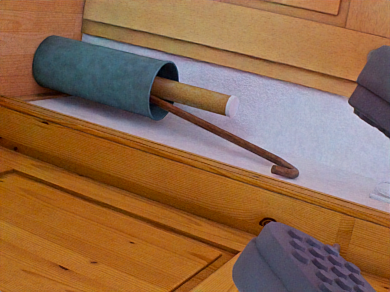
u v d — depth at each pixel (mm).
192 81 1983
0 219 1312
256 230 1498
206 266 1300
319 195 1461
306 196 1438
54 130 1713
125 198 1578
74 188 1578
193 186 1554
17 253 1177
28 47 1902
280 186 1469
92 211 1460
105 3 2045
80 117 1836
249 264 94
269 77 1873
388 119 83
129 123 1875
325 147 1829
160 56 2019
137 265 1230
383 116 84
